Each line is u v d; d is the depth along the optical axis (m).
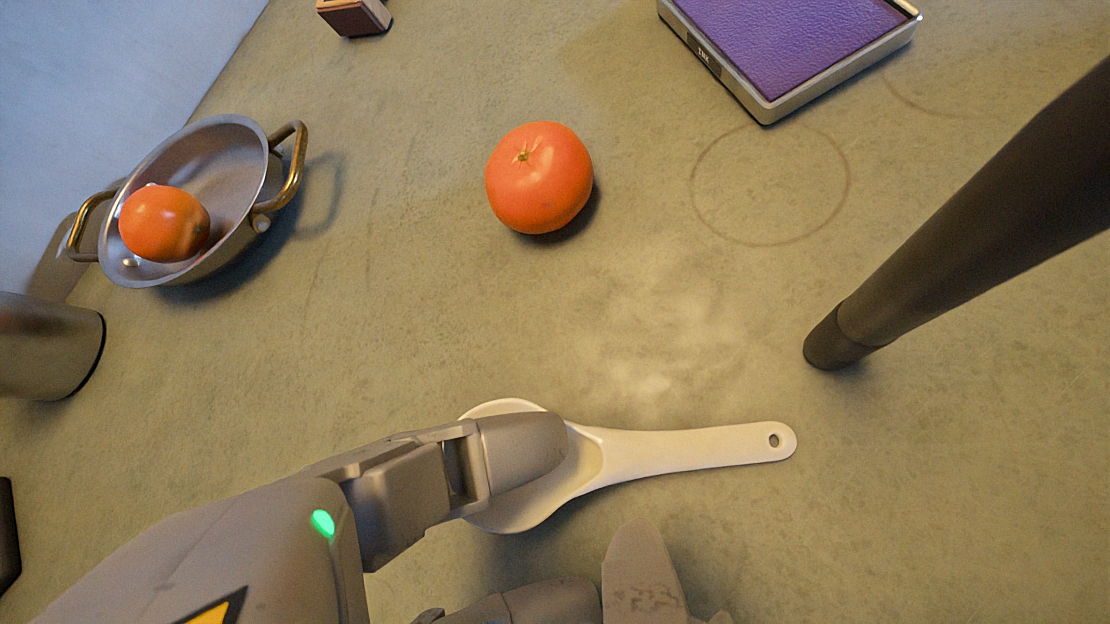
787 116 0.188
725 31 0.197
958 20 0.175
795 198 0.177
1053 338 0.136
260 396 0.247
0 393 0.280
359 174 0.275
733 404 0.162
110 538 0.255
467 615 0.127
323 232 0.270
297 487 0.079
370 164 0.274
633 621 0.069
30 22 0.289
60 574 0.260
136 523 0.251
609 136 0.217
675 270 0.185
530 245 0.214
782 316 0.165
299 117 0.317
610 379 0.181
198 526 0.066
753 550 0.147
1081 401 0.130
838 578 0.137
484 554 0.177
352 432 0.218
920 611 0.128
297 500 0.073
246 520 0.066
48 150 0.318
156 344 0.295
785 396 0.157
